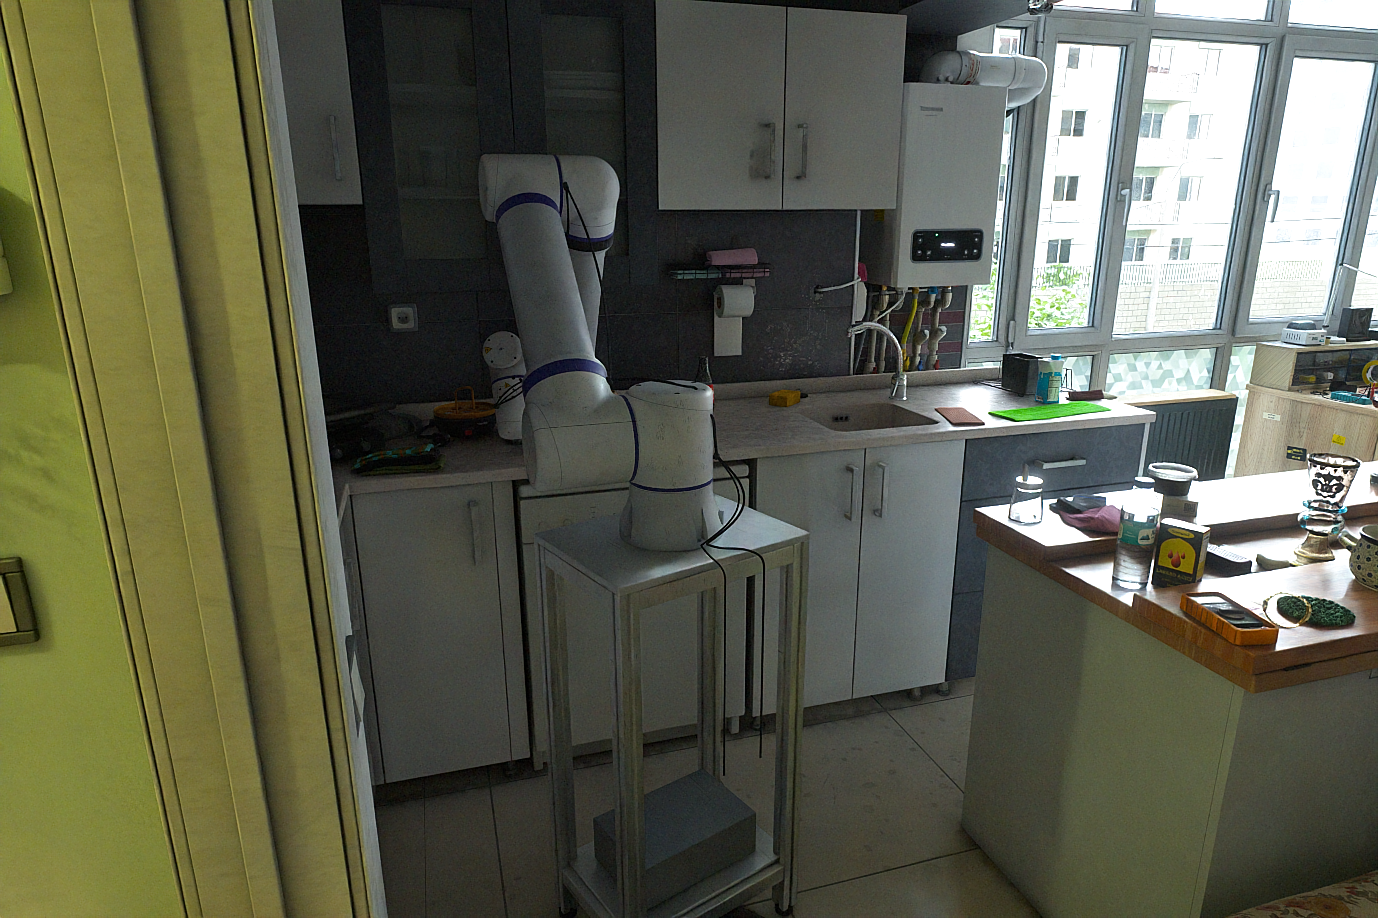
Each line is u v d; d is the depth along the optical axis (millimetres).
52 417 742
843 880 1983
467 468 2048
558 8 2075
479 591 2123
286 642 714
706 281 2696
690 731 2512
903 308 3239
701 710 1999
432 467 2020
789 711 1726
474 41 2041
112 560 663
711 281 2701
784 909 1863
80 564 779
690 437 1521
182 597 680
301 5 1920
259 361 652
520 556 2186
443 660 2143
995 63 2878
